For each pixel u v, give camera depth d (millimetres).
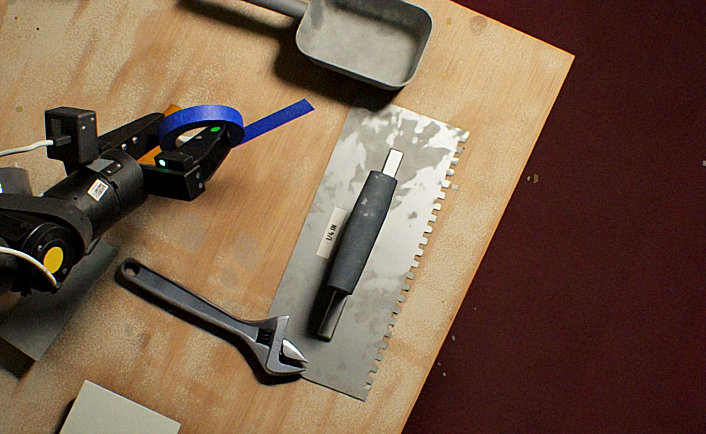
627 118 2537
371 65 1740
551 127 2534
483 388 2460
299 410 1676
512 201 2512
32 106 1733
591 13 2568
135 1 1754
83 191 1490
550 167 2522
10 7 1752
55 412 1674
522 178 2519
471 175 1722
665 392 2460
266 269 1702
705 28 2565
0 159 1722
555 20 2565
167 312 1693
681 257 2498
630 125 2535
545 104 1736
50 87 1736
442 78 1741
